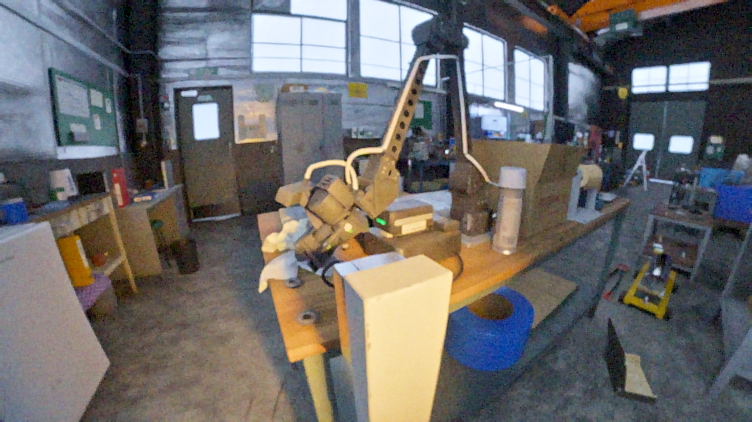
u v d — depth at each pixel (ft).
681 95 22.813
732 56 16.908
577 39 22.378
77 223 3.464
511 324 2.858
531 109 22.420
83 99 5.122
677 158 24.842
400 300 0.646
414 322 0.694
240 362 3.787
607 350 3.322
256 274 6.930
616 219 3.881
